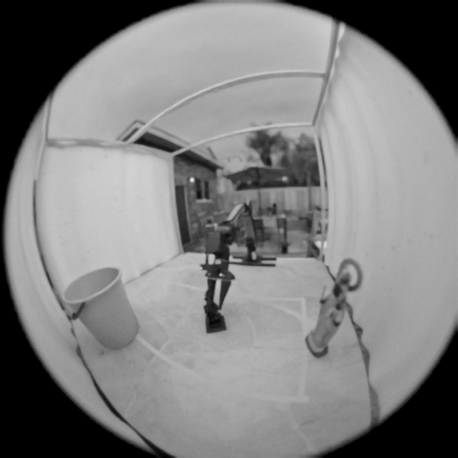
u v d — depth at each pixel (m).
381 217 0.231
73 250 0.346
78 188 0.346
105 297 0.234
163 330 0.375
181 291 0.645
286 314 0.446
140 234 0.833
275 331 0.375
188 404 0.124
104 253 0.544
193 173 4.664
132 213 0.765
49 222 0.184
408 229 0.131
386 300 0.177
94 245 0.479
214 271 0.456
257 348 0.316
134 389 0.111
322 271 0.706
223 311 0.501
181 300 0.570
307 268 0.774
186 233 4.519
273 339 0.343
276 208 6.020
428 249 0.073
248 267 0.889
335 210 0.603
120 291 0.309
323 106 0.411
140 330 0.348
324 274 0.670
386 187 0.195
